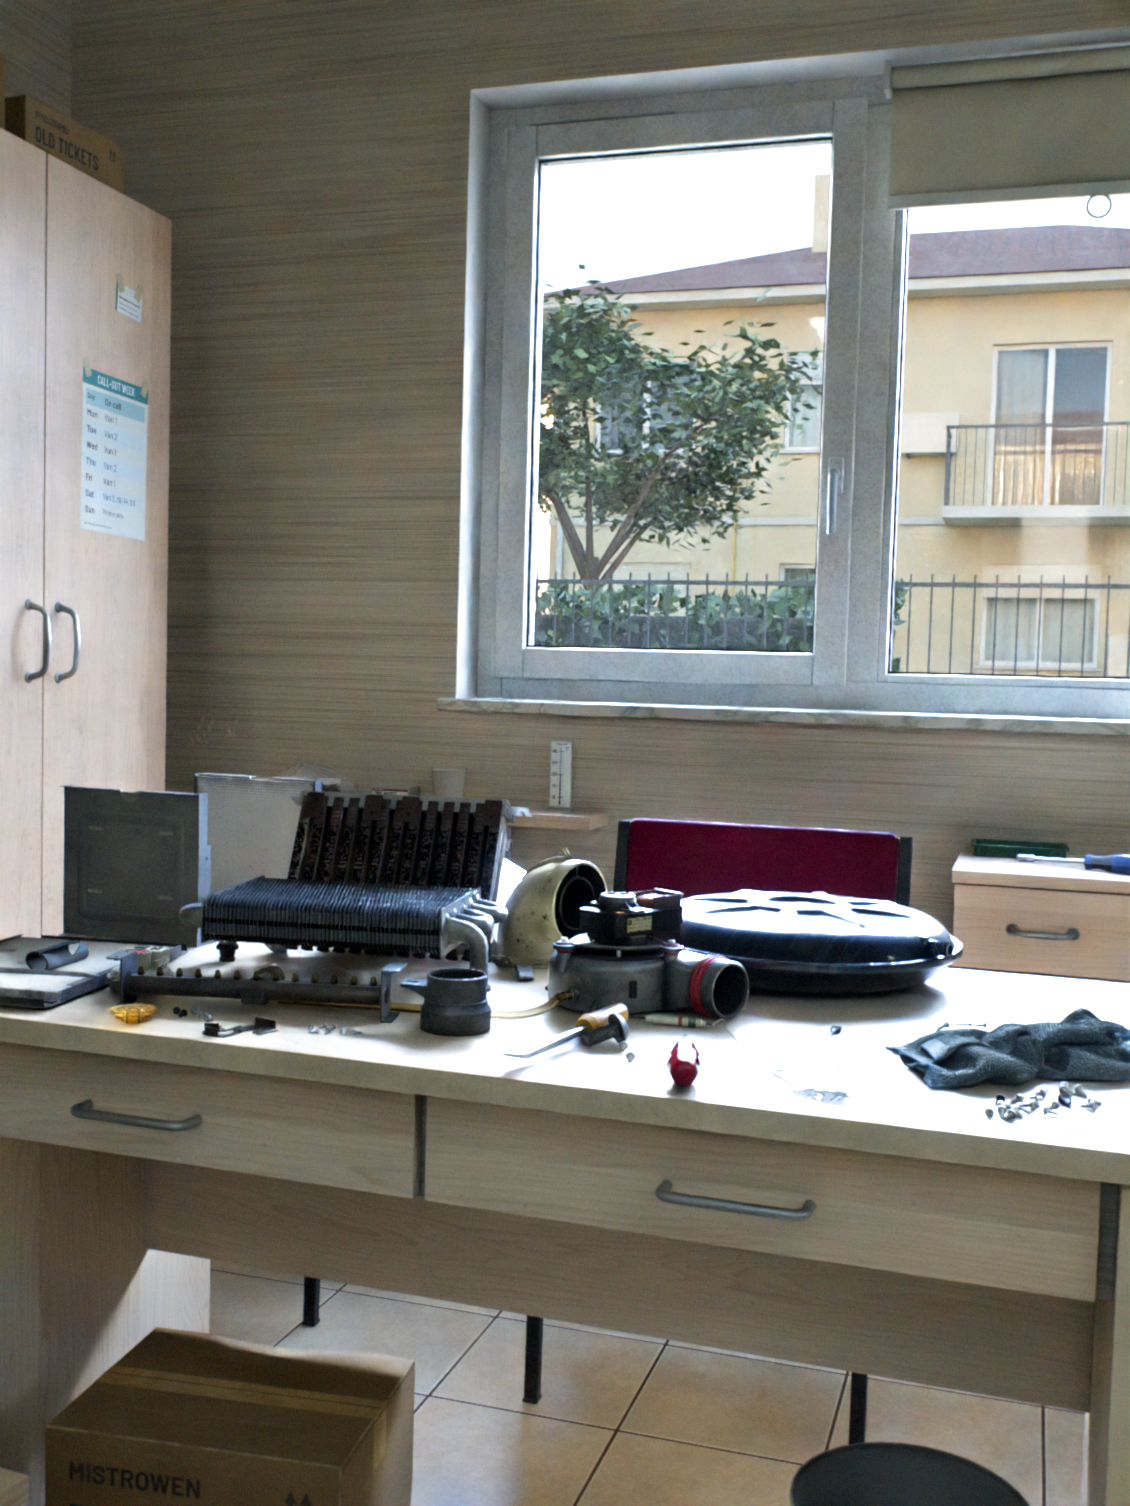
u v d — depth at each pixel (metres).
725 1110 1.250
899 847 2.489
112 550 2.847
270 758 3.257
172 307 3.275
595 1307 1.842
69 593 2.727
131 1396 1.778
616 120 3.054
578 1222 1.352
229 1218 2.005
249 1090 1.456
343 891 1.701
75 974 1.595
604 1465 2.087
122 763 2.910
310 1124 1.436
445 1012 1.457
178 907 1.881
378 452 3.145
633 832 2.616
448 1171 1.391
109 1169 1.970
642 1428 2.193
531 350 3.139
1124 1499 1.190
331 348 3.166
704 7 2.895
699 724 2.967
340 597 3.188
